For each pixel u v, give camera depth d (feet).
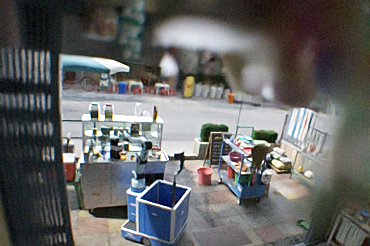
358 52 0.719
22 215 4.754
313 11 0.865
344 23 0.836
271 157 20.688
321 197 0.850
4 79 3.804
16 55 3.836
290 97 1.007
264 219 13.256
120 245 9.011
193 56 4.772
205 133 18.733
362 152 0.725
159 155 11.060
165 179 14.955
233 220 12.571
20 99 4.116
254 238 11.540
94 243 8.678
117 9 4.402
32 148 4.456
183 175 16.005
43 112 4.430
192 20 0.993
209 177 15.411
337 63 2.805
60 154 4.825
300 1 0.909
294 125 20.739
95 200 9.919
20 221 4.768
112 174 9.972
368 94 0.685
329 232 0.821
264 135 21.870
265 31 1.050
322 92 2.633
